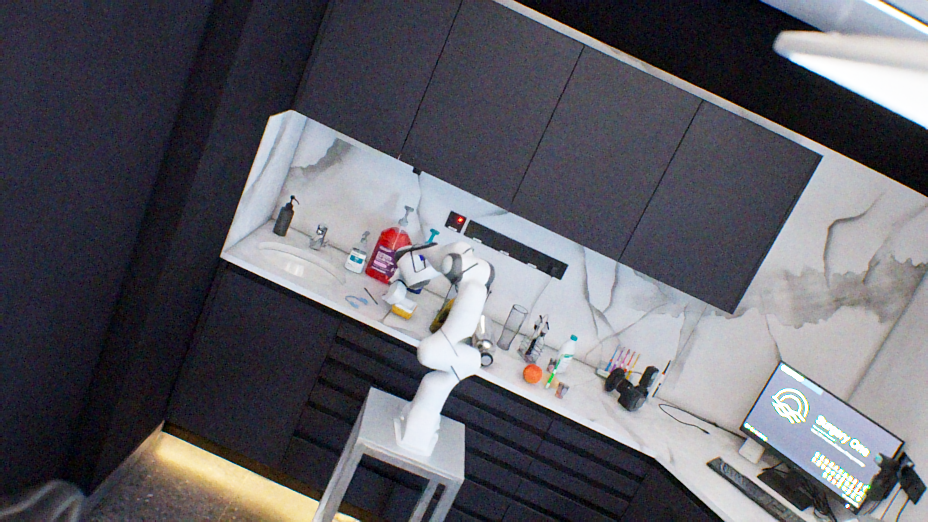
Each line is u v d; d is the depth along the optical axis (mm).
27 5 1634
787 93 3628
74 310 2534
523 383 3519
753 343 3934
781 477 3771
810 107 3633
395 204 3936
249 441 3686
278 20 2857
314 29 3356
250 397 3627
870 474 3420
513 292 3992
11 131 1778
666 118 3360
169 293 2993
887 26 2688
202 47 2594
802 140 3665
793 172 3364
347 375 3551
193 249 3042
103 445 3019
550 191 3488
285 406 3621
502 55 3361
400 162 3879
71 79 1933
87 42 1931
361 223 3980
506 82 3387
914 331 3657
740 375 3983
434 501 3669
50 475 2943
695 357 3982
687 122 3355
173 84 2525
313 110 3503
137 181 2578
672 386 4034
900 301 3807
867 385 3846
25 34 1672
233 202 3287
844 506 3482
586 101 3374
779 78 3615
